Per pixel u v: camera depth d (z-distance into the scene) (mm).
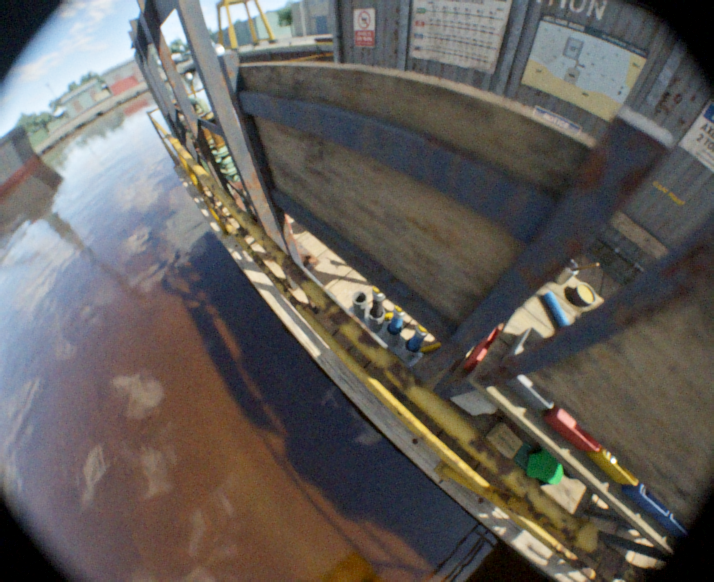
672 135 783
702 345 121
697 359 129
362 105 315
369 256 622
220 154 1564
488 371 526
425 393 406
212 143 1685
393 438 1112
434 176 288
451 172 264
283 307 1547
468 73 1695
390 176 380
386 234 501
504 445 900
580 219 171
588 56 921
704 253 98
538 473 836
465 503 901
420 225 404
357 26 2006
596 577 327
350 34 2145
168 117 1853
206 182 841
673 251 132
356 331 477
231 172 1723
